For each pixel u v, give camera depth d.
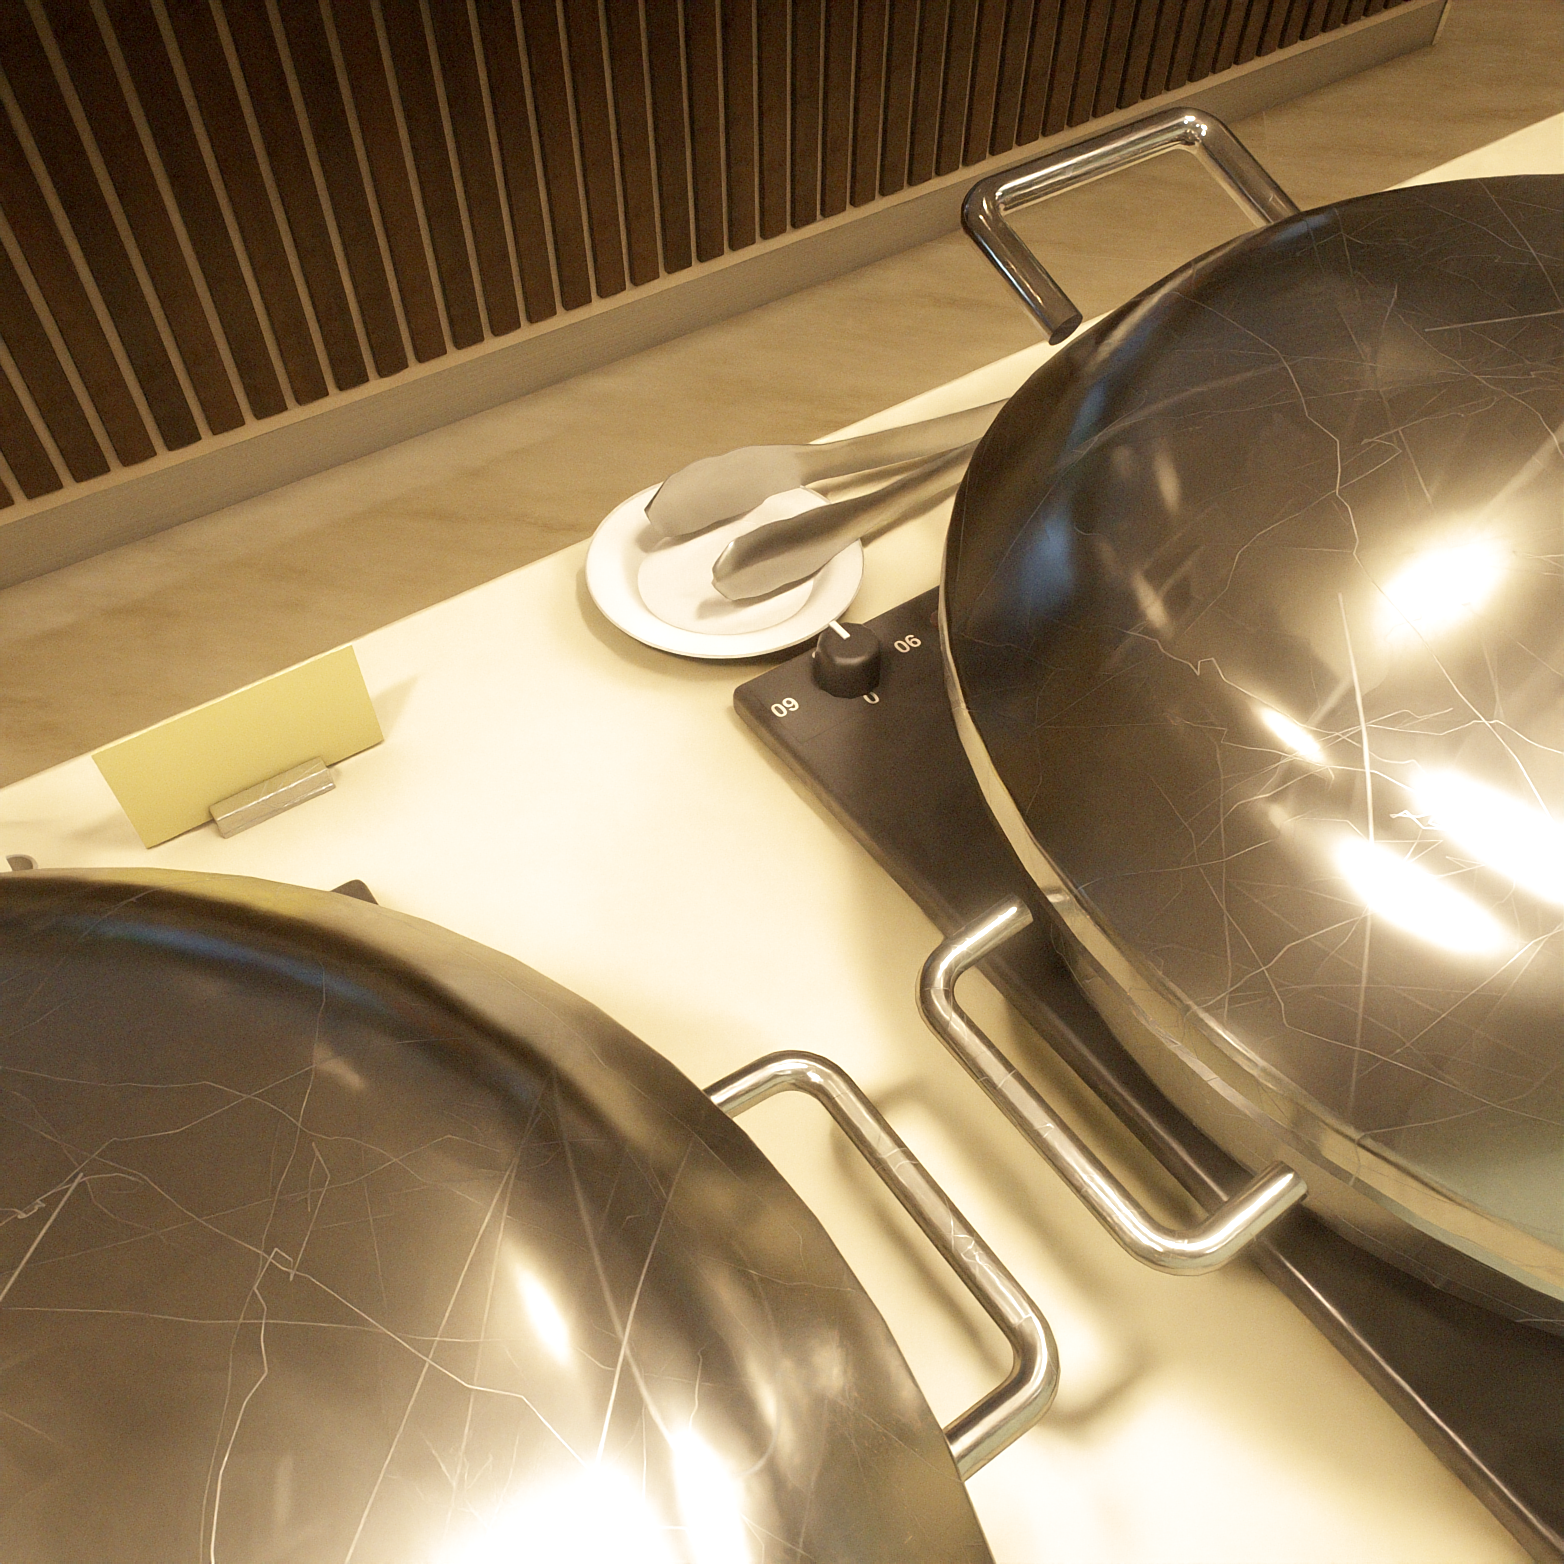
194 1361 0.197
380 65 1.649
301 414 1.892
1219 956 0.297
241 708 0.465
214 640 1.758
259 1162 0.222
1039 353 0.687
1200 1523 0.346
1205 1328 0.377
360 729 0.503
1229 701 0.304
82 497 1.801
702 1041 0.434
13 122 1.482
